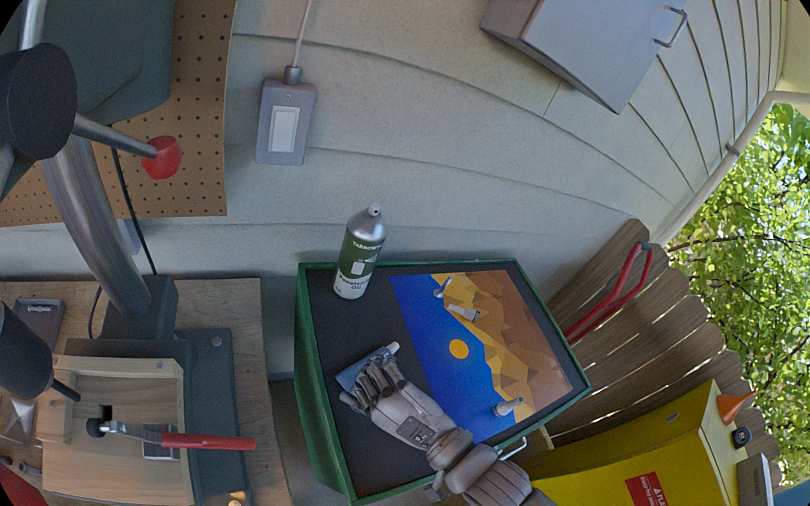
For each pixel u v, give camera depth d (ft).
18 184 0.456
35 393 0.173
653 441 1.797
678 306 2.761
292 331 2.703
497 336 1.978
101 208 0.454
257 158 1.130
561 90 1.504
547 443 4.566
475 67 1.258
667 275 2.938
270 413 1.255
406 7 0.936
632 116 1.872
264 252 1.794
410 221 2.040
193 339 1.244
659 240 4.588
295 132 1.104
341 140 1.376
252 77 0.967
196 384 1.101
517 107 1.565
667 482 1.391
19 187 0.468
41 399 0.280
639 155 2.338
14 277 0.760
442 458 0.885
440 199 1.986
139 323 0.714
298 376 2.517
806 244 2.411
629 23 0.810
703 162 3.155
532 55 1.131
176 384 0.596
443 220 2.154
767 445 1.121
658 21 0.791
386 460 1.170
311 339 1.460
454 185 1.934
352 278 1.601
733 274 4.917
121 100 0.428
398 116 1.387
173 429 0.486
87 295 1.082
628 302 3.496
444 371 1.640
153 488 0.373
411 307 1.894
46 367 0.212
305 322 1.541
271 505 0.925
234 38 0.805
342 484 1.042
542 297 4.589
